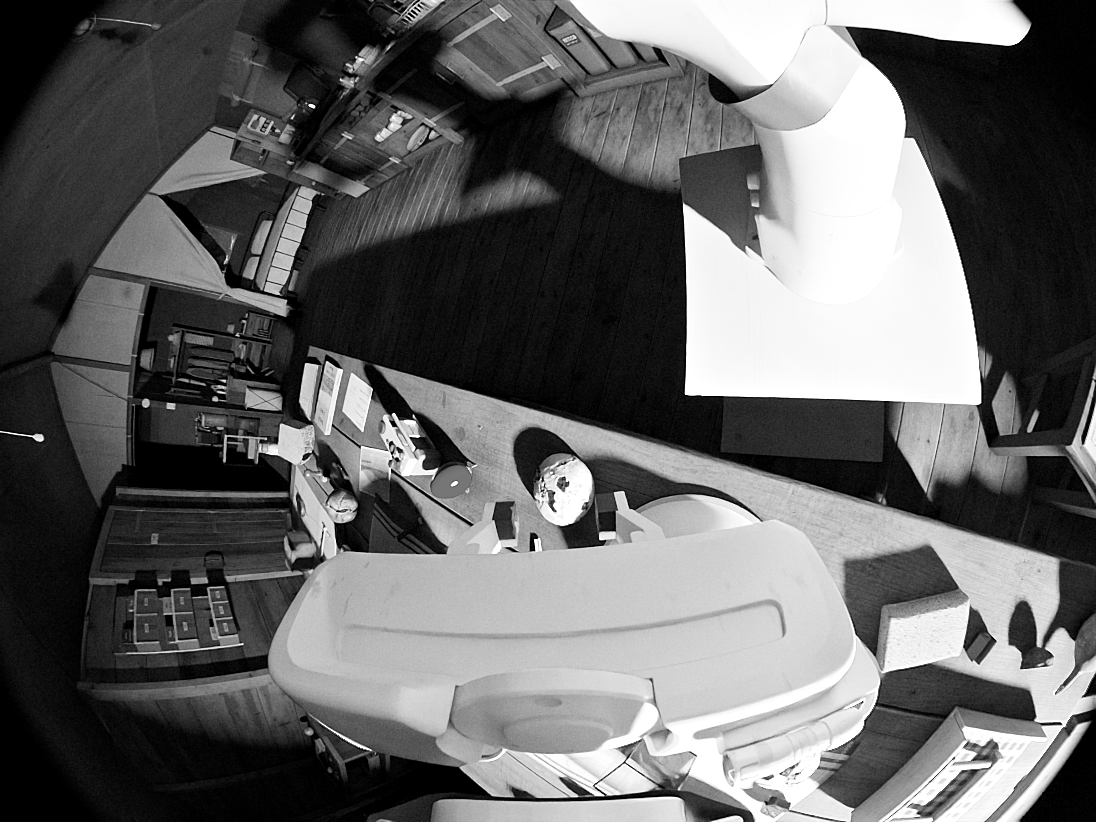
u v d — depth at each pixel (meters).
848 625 0.075
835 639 0.072
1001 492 0.476
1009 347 0.475
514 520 0.170
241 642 1.188
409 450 0.545
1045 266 0.329
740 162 0.356
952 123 0.463
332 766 1.046
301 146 2.033
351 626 0.099
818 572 0.097
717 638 0.087
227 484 4.993
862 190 0.151
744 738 0.063
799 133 0.133
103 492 1.934
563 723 0.071
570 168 1.472
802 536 0.114
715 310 0.374
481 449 0.529
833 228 0.201
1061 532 0.277
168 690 0.651
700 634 0.090
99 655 0.478
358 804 1.545
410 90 1.509
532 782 0.413
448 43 1.127
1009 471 0.464
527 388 1.486
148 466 3.646
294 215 3.523
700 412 1.074
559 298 1.434
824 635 0.075
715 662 0.078
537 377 1.461
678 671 0.078
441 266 1.965
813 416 0.862
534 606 0.106
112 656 0.546
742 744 0.062
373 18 1.183
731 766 0.061
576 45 1.148
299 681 0.067
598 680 0.070
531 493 0.468
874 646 0.213
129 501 1.625
